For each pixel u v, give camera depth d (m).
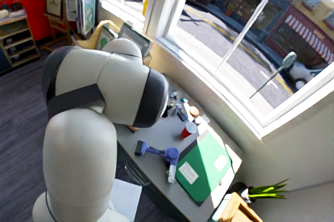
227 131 1.095
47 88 0.146
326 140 0.519
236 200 0.716
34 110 1.358
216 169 0.833
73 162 0.119
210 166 0.834
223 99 0.957
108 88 0.169
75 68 0.158
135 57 0.260
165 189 0.693
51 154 0.115
